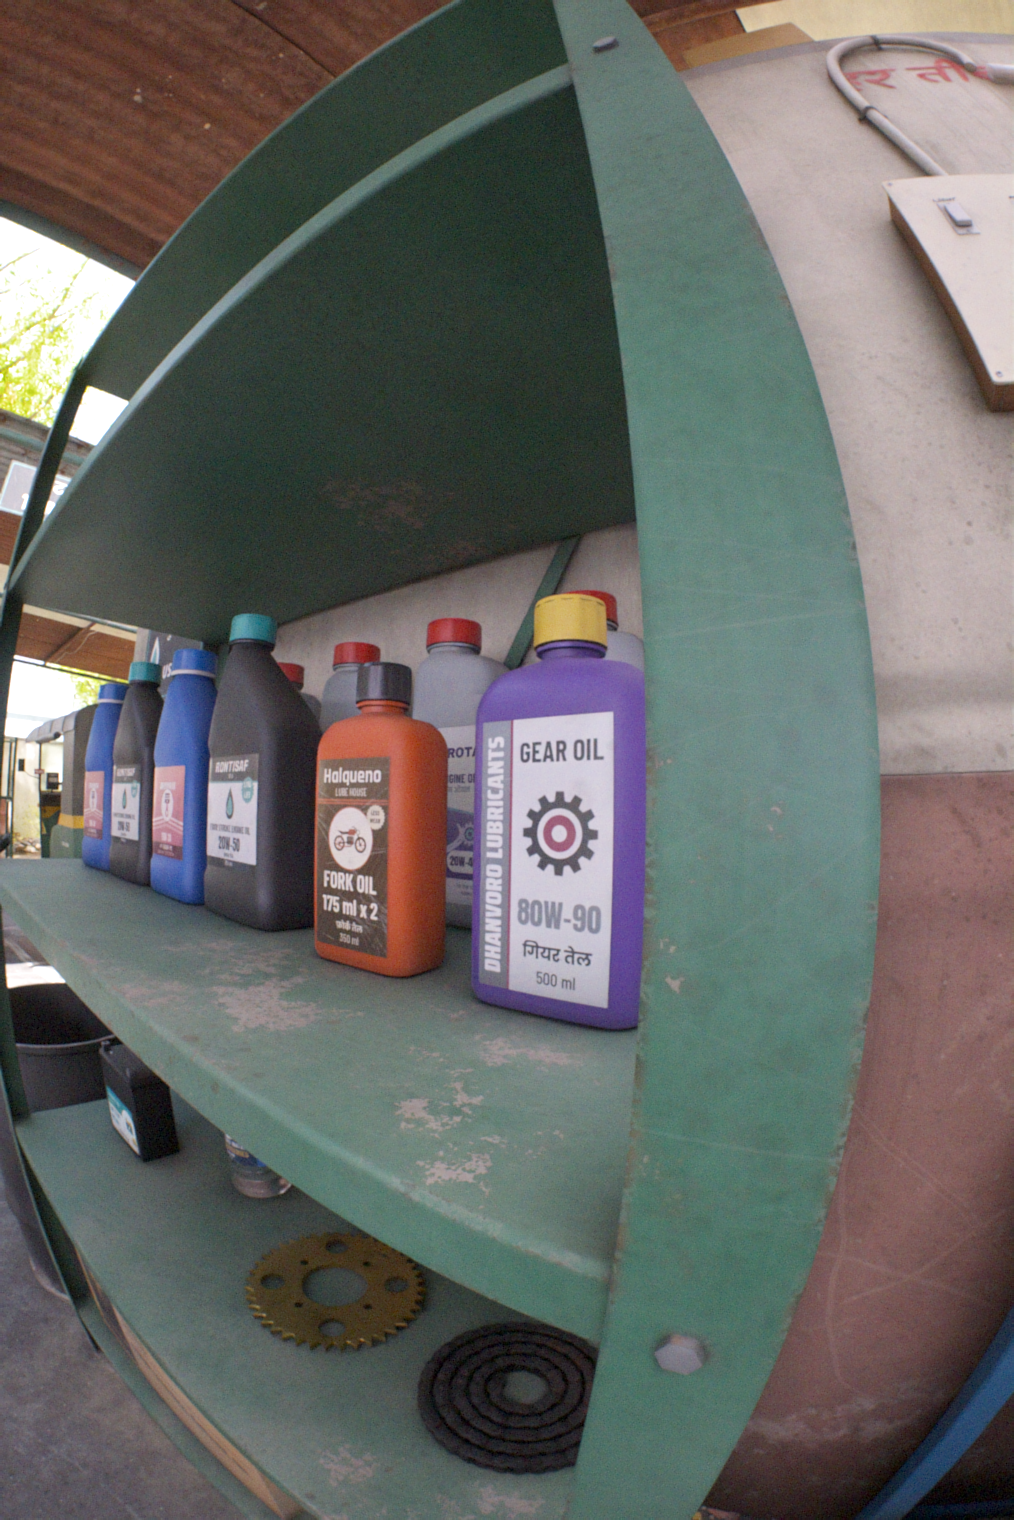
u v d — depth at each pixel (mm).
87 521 445
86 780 639
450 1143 134
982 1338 217
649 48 92
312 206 430
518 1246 94
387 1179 117
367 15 463
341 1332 332
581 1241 93
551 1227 99
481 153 154
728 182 81
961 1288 252
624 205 96
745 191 440
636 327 93
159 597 663
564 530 521
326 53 550
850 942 68
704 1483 54
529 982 238
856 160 354
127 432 327
